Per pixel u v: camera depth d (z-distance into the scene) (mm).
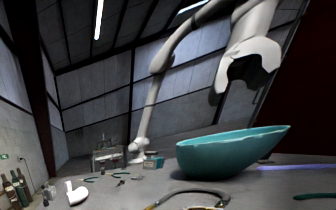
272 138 250
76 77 8698
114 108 9018
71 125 10275
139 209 303
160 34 6817
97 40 6773
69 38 6378
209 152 303
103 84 8539
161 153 4251
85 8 5075
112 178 575
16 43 3297
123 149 1584
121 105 8843
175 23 6498
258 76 300
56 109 8745
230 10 5965
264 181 284
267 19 289
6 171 2422
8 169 2489
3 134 2446
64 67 8610
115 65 7935
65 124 10346
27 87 3728
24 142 3265
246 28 306
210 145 296
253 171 334
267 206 218
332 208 186
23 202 2628
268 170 321
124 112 9009
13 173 2379
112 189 457
